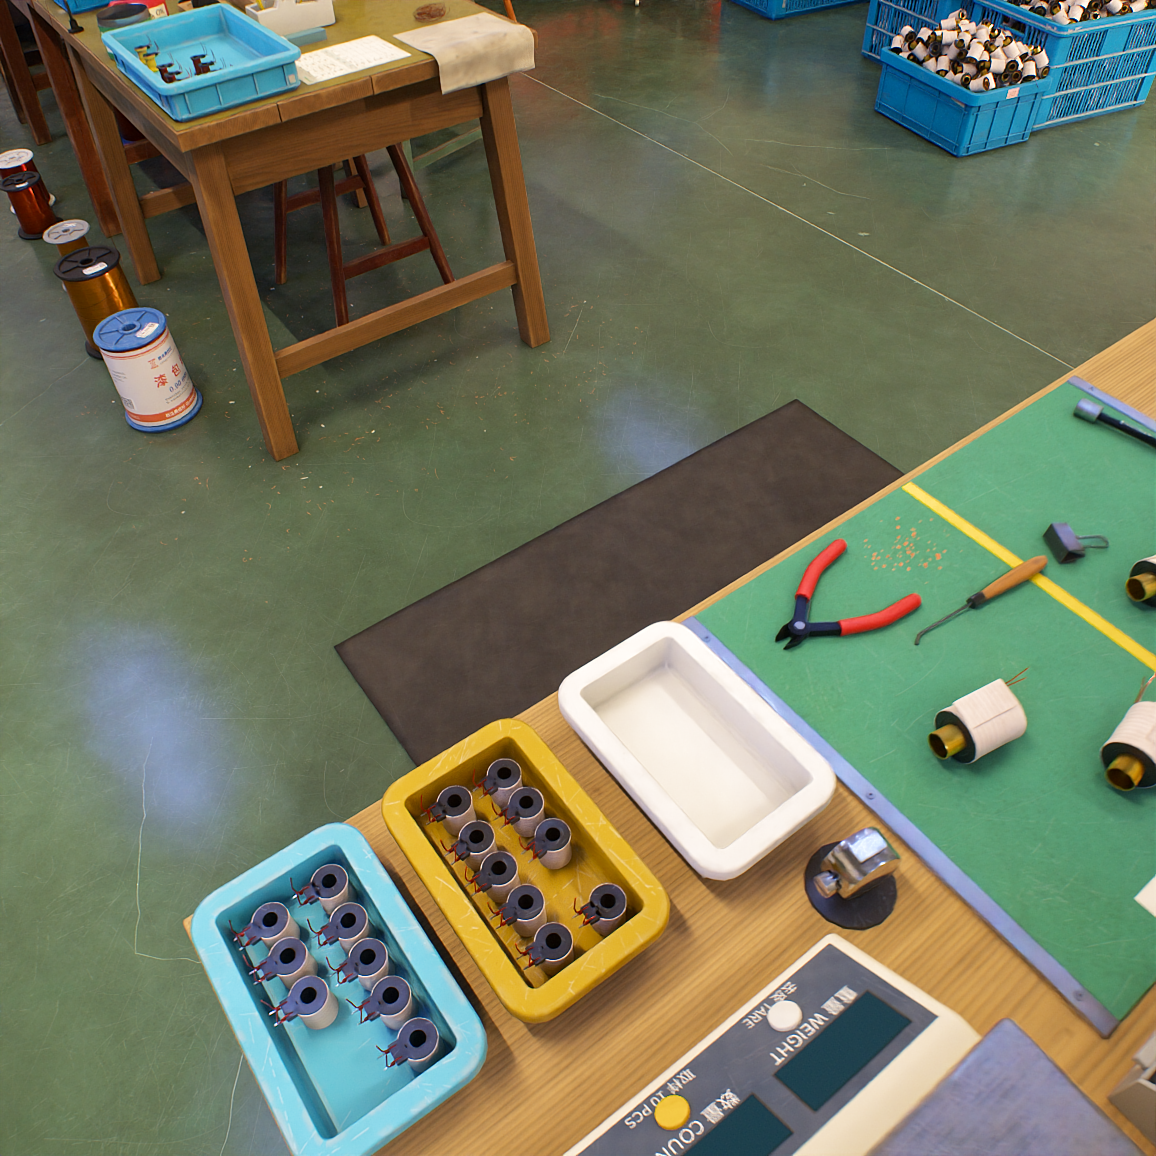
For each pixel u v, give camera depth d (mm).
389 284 2494
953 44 2842
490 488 1950
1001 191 2792
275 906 549
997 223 2660
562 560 1803
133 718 1586
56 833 1443
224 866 1404
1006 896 580
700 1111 451
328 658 1664
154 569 1818
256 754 1535
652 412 2105
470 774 622
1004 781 634
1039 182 2832
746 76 3427
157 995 1276
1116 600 738
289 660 1663
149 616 1738
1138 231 2626
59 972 1298
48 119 3354
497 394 2161
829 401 2120
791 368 2205
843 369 2200
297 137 1671
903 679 692
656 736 654
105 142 2224
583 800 586
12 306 2484
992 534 789
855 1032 461
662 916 536
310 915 573
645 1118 458
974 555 774
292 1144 460
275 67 1521
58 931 1338
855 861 547
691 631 676
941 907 579
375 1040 523
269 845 1426
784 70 3463
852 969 497
